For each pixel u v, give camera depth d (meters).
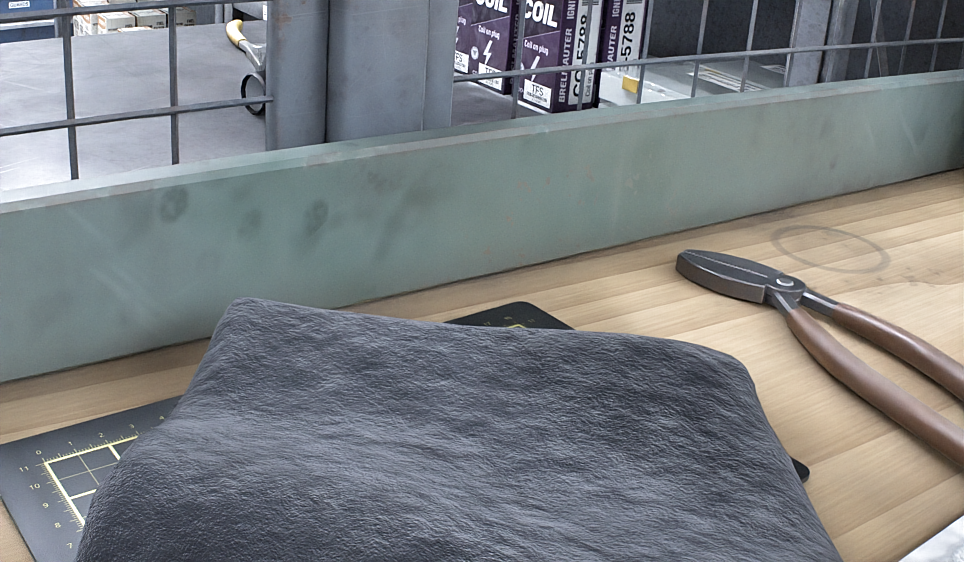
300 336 0.407
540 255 0.578
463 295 0.541
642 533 0.301
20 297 0.416
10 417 0.406
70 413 0.413
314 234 0.489
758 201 0.675
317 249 0.493
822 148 0.695
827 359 0.484
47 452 0.383
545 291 0.552
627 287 0.564
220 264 0.466
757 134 0.649
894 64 1.174
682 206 0.632
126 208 0.429
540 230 0.571
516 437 0.364
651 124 0.590
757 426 0.385
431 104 0.575
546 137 0.548
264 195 0.465
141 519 0.273
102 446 0.390
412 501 0.292
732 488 0.344
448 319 0.515
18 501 0.354
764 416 0.400
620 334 0.434
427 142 0.508
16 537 0.341
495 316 0.516
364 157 0.488
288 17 0.506
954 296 0.585
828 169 0.709
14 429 0.399
